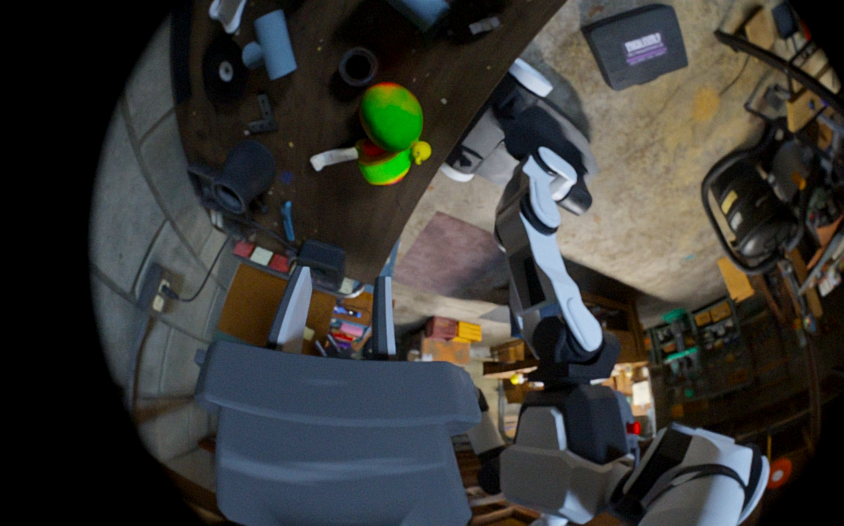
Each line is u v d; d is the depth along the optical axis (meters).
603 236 1.783
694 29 0.510
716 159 1.065
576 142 0.955
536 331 0.589
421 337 3.381
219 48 0.115
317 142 0.287
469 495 2.274
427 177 0.356
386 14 0.163
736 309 3.104
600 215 1.585
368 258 0.548
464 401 0.081
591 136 1.093
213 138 0.231
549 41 0.728
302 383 0.058
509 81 0.737
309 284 0.118
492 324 3.597
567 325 0.539
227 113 0.207
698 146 1.024
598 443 0.330
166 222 0.228
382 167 0.262
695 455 0.092
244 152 0.240
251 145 0.249
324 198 0.382
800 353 1.503
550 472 0.318
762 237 0.801
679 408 3.142
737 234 1.012
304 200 0.382
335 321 1.179
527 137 0.951
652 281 2.487
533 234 0.633
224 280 0.548
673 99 0.837
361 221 0.437
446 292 2.621
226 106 0.197
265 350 0.059
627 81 0.735
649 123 0.979
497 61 0.216
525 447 0.404
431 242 1.859
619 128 1.033
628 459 0.321
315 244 0.477
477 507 1.894
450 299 2.790
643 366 2.500
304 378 0.060
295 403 0.052
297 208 0.398
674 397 3.592
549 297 0.548
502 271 2.232
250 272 0.641
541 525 0.298
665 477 0.097
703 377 2.981
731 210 1.041
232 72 0.158
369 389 0.068
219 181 0.211
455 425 0.078
